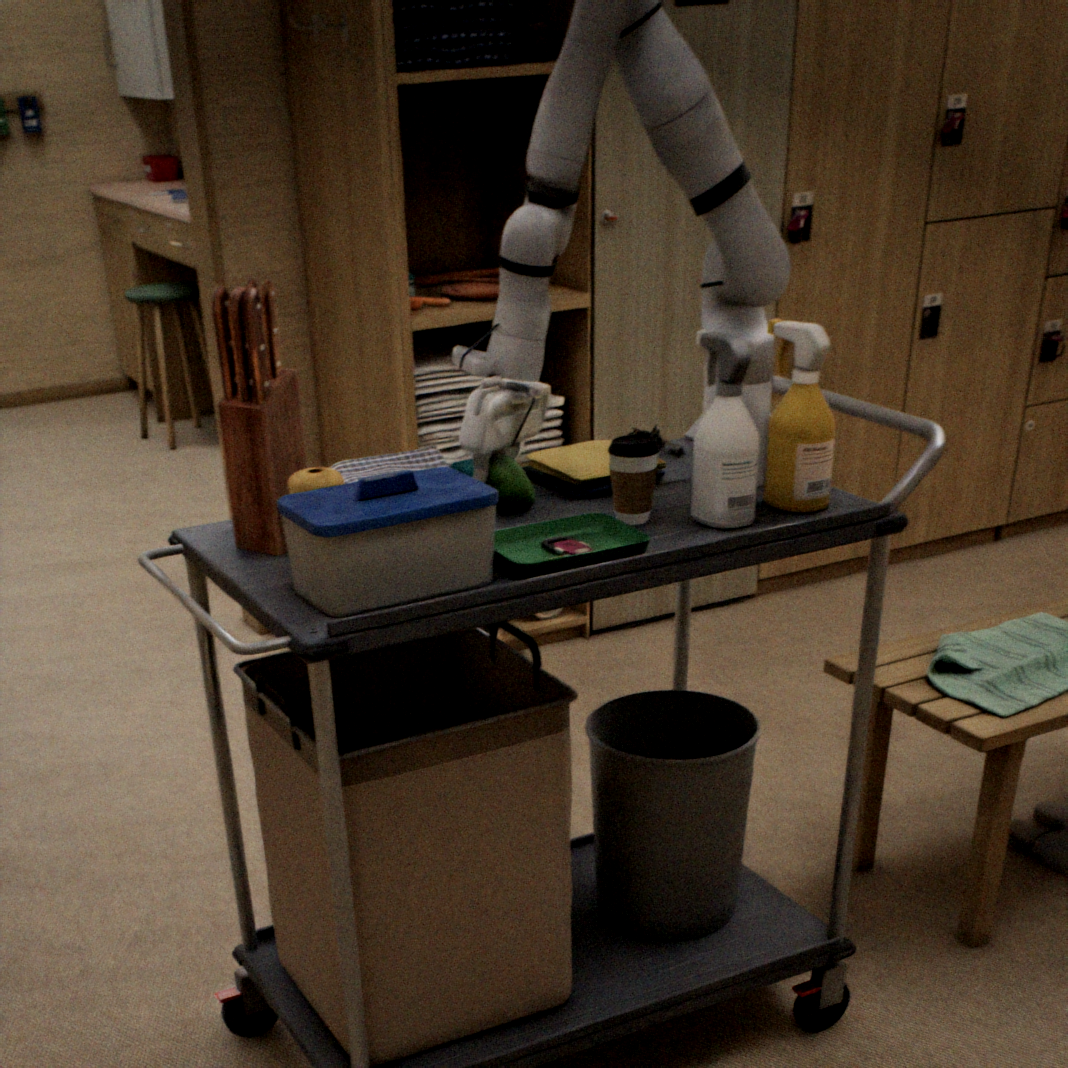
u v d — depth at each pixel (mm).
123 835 3091
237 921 2785
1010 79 3682
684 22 3240
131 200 5540
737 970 2285
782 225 3589
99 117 6087
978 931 2592
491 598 1734
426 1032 2115
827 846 2935
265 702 1982
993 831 2480
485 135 3650
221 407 1847
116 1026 2514
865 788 2747
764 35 3337
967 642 2637
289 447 1870
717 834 2265
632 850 2287
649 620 3999
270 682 1938
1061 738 3301
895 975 2550
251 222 3522
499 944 2099
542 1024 2187
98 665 3894
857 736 2140
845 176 3601
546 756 1976
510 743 1937
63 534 4876
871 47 3470
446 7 3046
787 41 3369
